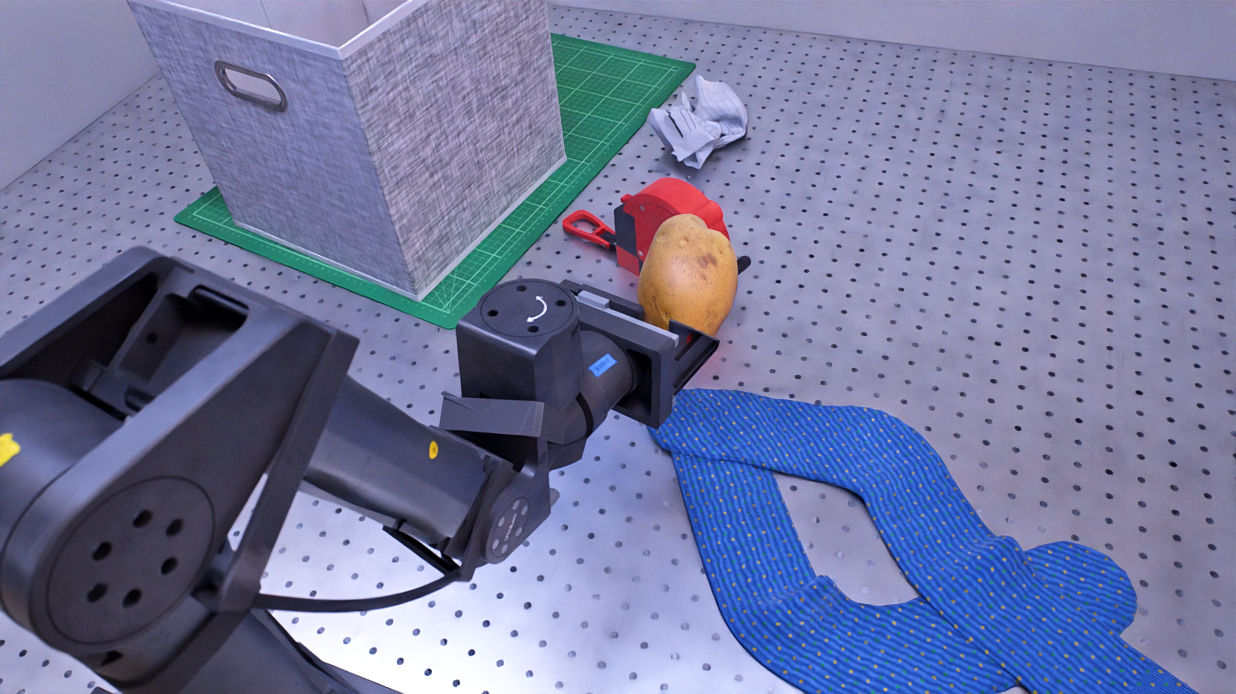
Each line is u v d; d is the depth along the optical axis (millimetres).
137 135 1234
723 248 678
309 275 994
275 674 362
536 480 499
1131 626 644
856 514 727
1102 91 1126
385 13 1100
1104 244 928
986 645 633
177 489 260
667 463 777
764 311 898
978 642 636
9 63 1135
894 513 719
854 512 729
